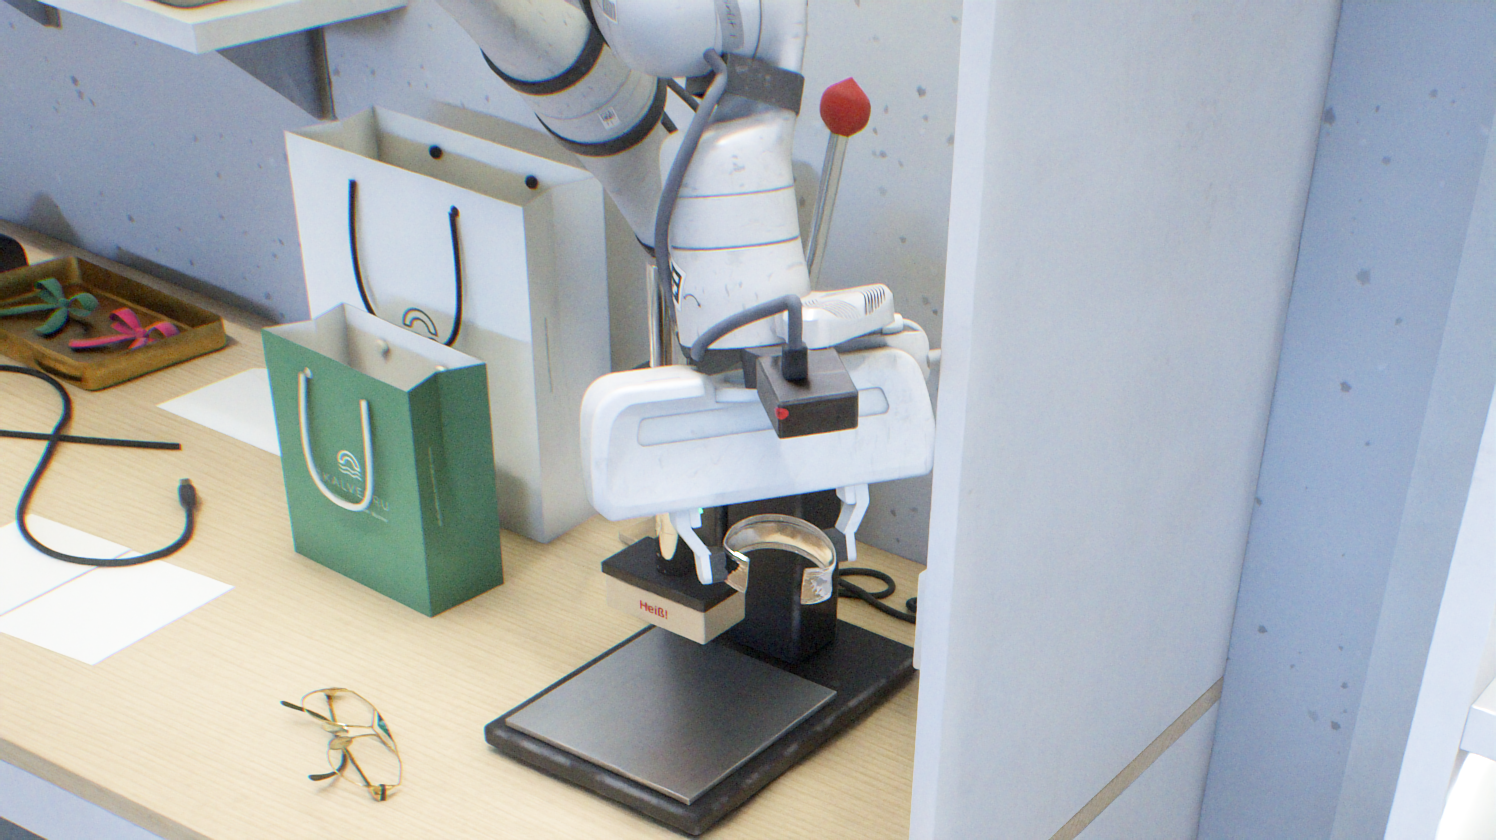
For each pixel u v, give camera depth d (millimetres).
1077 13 1107
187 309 2077
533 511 1801
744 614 1525
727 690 1596
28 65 2129
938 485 1196
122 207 2164
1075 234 1199
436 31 1838
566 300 1740
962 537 1216
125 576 1703
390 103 1906
